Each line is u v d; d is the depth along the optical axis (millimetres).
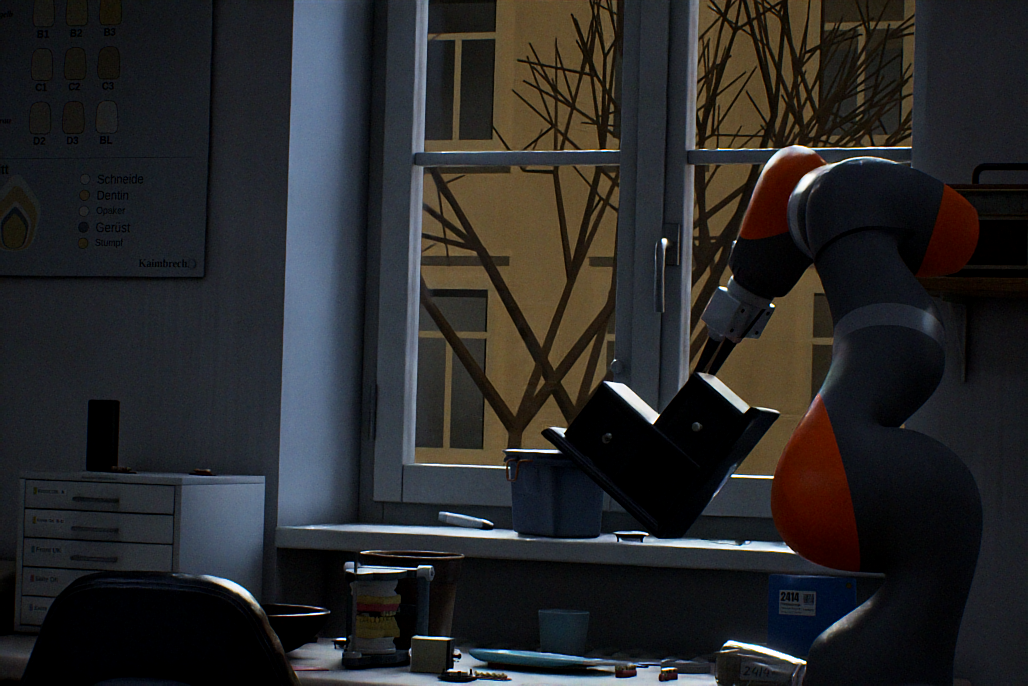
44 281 4841
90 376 4799
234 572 4522
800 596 4072
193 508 4388
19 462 4847
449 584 4245
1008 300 4199
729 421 3847
